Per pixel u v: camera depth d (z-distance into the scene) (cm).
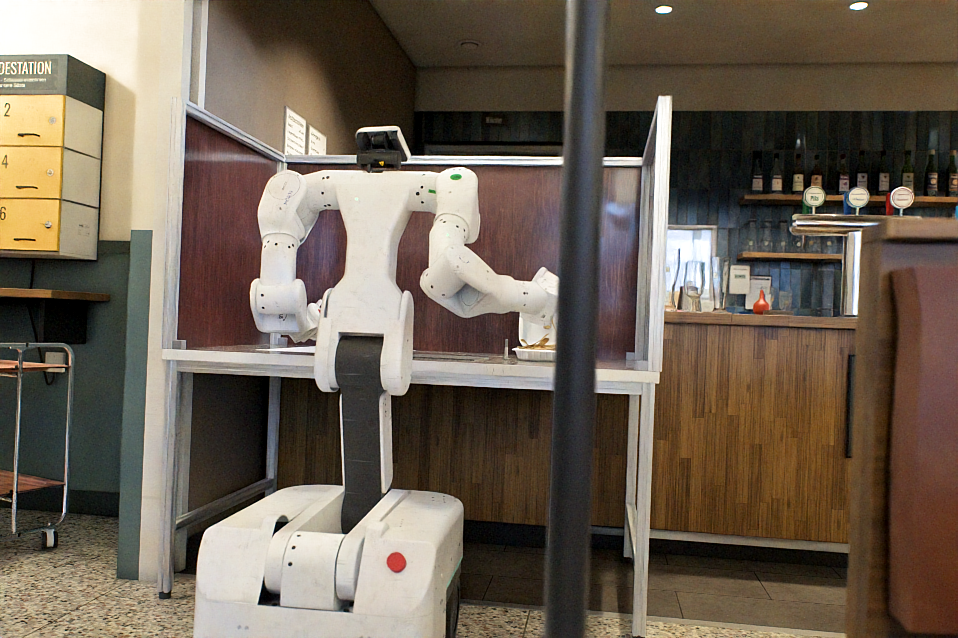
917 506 87.4
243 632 166.5
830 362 293.1
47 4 335.7
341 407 203.0
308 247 314.6
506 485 307.2
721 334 298.9
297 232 205.8
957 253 93.8
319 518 191.3
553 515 86.9
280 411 320.9
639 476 216.5
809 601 256.7
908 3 417.4
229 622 166.9
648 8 437.0
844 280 310.4
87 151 321.4
